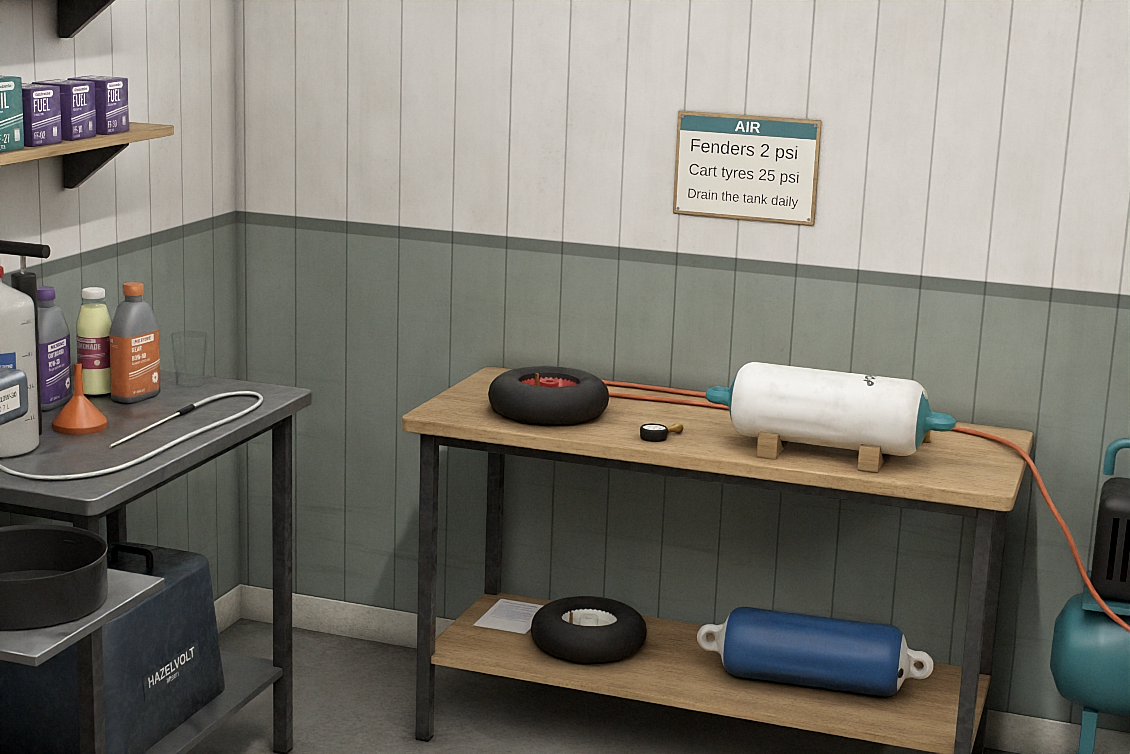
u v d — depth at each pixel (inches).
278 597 144.94
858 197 147.73
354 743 150.79
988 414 148.19
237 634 172.81
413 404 165.61
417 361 164.49
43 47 135.83
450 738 152.38
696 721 157.46
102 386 137.27
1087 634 138.90
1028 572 150.05
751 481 136.91
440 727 154.40
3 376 103.33
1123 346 143.39
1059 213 142.72
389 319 164.47
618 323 157.17
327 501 170.97
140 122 149.90
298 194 164.69
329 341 167.04
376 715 156.28
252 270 168.06
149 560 136.31
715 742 153.50
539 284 158.81
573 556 163.67
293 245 166.04
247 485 173.54
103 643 126.05
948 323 147.60
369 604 171.99
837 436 134.89
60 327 133.64
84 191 143.19
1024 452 138.77
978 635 133.45
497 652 151.15
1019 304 145.36
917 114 144.66
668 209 153.34
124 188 148.70
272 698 158.91
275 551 144.06
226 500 171.86
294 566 173.83
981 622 133.15
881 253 148.14
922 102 144.32
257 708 156.78
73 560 102.94
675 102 151.04
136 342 135.33
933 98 143.96
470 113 157.35
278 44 161.98
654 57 150.78
